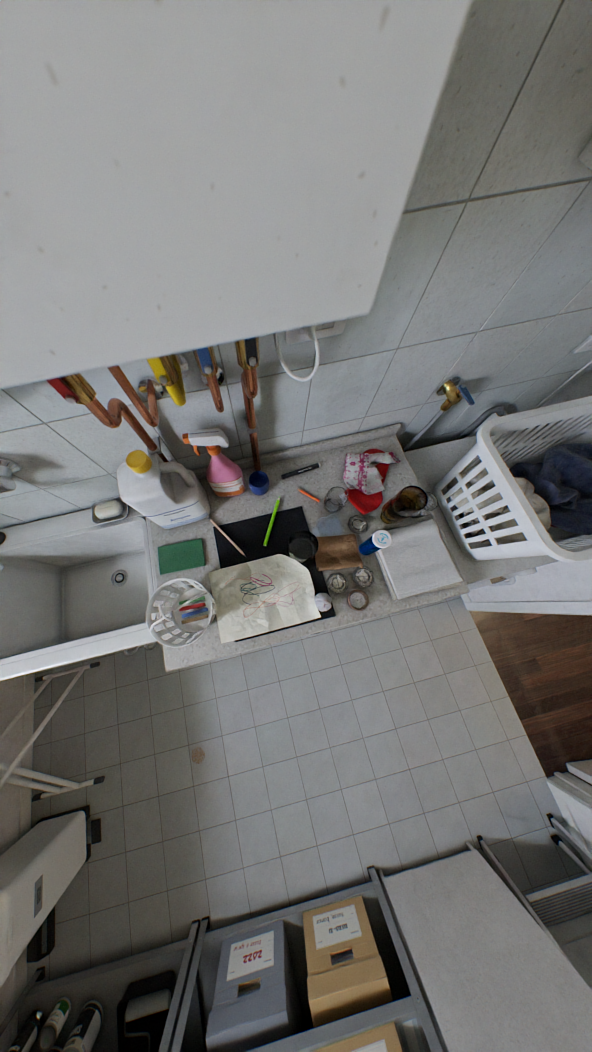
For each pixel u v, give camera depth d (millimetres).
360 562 676
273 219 115
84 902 1162
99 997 1011
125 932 1129
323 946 951
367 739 1320
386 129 99
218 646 641
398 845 1193
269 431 675
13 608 805
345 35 80
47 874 1004
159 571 702
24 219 99
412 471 774
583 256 436
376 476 743
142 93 81
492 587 1299
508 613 1485
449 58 88
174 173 97
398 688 1386
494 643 1440
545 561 732
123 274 120
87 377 428
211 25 74
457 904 968
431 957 853
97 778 1283
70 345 143
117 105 82
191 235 114
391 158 106
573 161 319
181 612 666
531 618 1474
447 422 853
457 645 1441
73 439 544
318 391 582
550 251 415
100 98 80
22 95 77
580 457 676
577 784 1172
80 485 698
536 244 400
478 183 318
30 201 95
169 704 1391
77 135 85
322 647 1457
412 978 819
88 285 121
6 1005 1018
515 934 856
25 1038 937
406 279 403
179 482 628
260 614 658
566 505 690
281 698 1386
